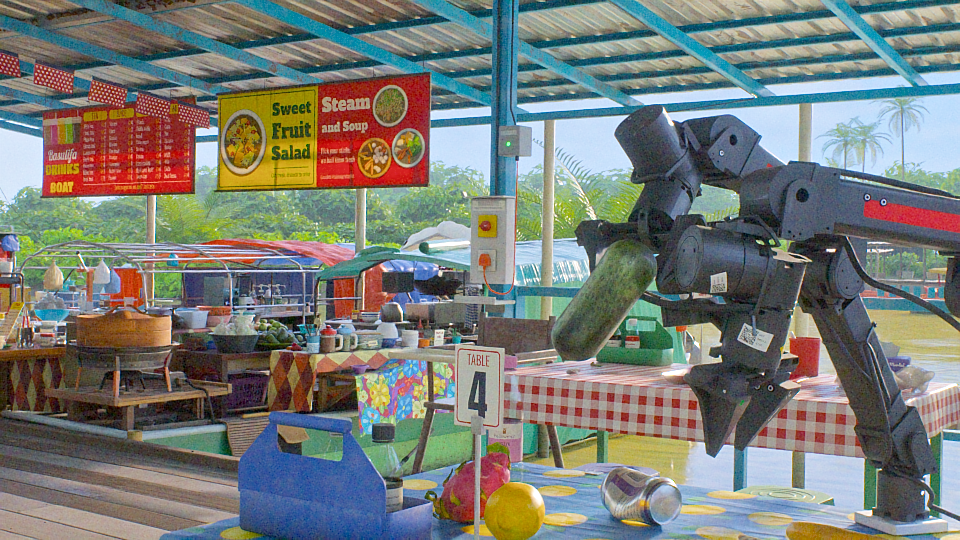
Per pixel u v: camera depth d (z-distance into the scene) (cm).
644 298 115.4
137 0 744.9
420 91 770.5
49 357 738.7
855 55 734.8
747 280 104.3
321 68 882.1
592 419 324.8
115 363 665.2
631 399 318.1
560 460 413.8
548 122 905.3
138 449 615.5
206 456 585.0
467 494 149.2
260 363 773.2
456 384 128.4
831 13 655.0
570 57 797.4
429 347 411.9
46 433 662.9
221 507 489.5
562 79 856.2
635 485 156.4
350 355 747.9
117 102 821.3
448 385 799.5
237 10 753.6
